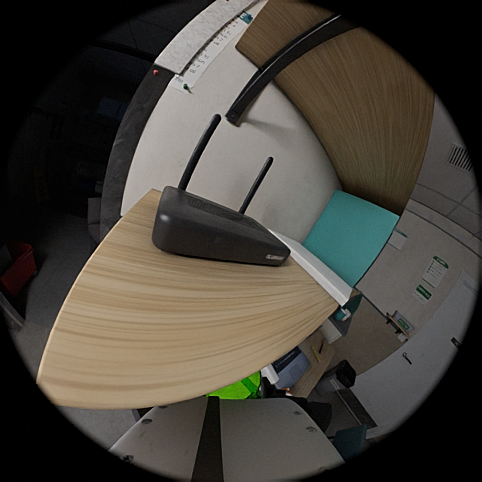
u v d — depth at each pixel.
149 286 0.064
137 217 0.114
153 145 0.184
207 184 0.277
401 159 0.133
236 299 0.094
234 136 0.236
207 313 0.071
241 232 0.130
